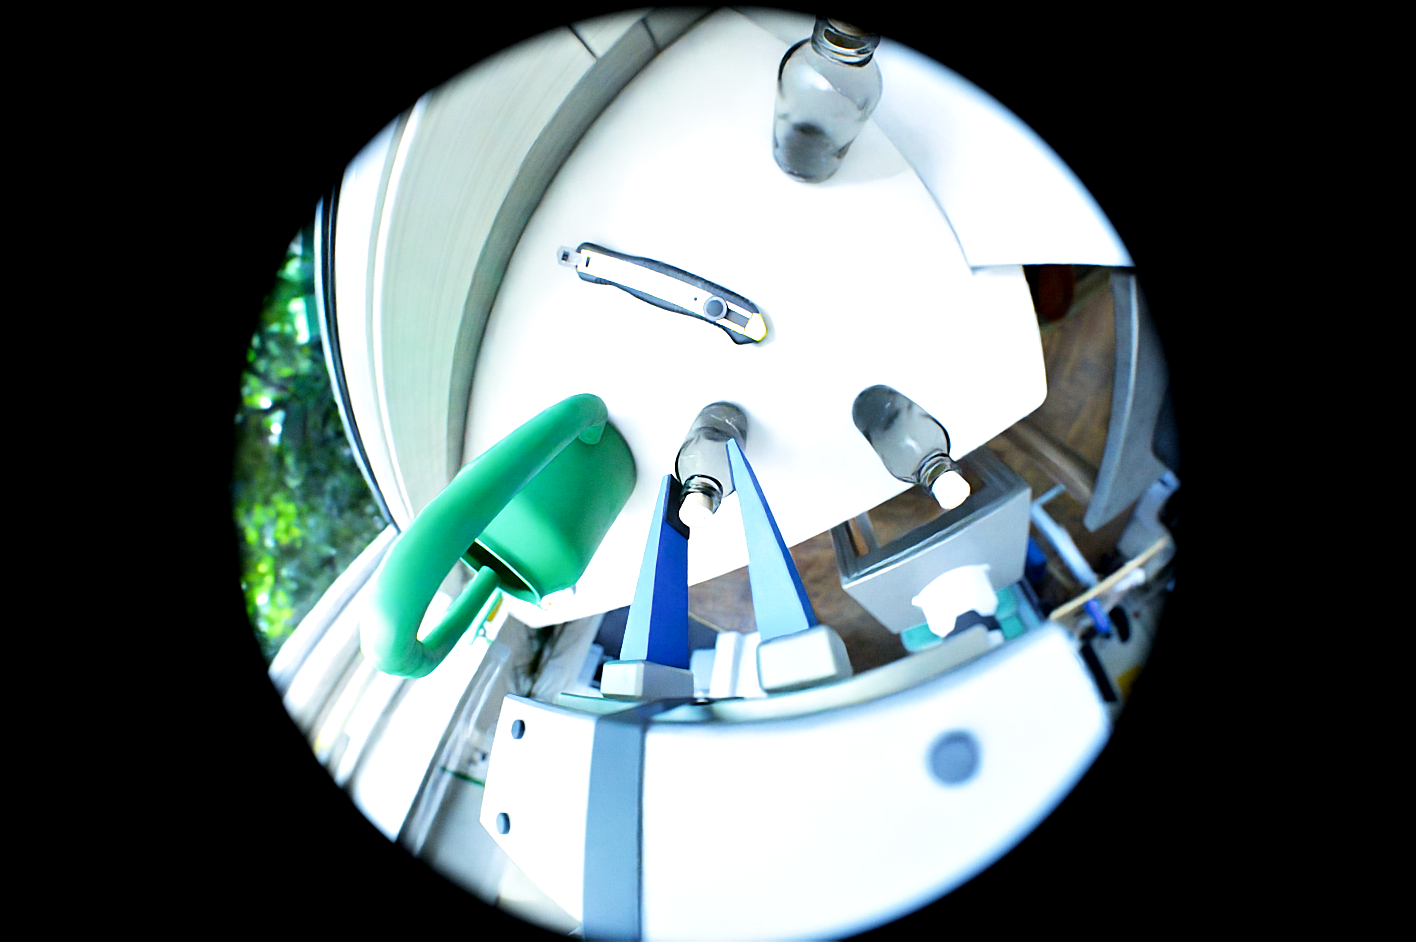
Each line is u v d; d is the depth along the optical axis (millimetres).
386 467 131
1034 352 94
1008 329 95
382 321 61
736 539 267
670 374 172
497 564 169
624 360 170
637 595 84
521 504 120
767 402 173
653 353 164
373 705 251
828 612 1958
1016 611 716
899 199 75
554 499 136
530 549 122
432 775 390
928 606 389
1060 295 185
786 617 53
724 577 1810
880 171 68
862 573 421
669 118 65
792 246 109
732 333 134
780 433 186
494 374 190
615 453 195
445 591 514
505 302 147
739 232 109
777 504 229
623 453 205
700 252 120
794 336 143
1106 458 92
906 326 121
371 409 90
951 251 83
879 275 107
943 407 144
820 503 219
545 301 146
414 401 121
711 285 119
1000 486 277
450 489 54
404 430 126
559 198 99
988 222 52
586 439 165
